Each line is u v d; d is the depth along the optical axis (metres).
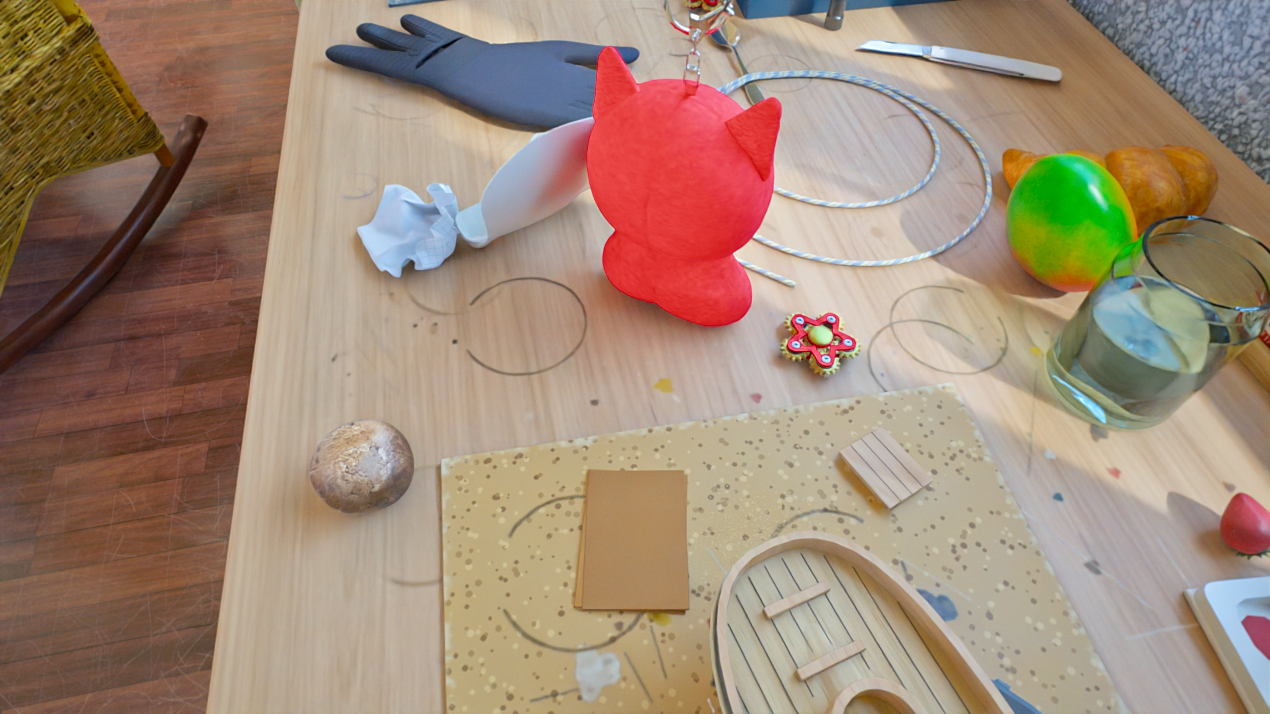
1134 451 0.399
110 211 1.621
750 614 0.285
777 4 0.661
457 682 0.327
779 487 0.384
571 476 0.389
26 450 1.259
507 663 0.332
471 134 0.570
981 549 0.363
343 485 0.356
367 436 0.367
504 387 0.427
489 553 0.363
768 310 0.461
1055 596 0.349
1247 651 0.324
